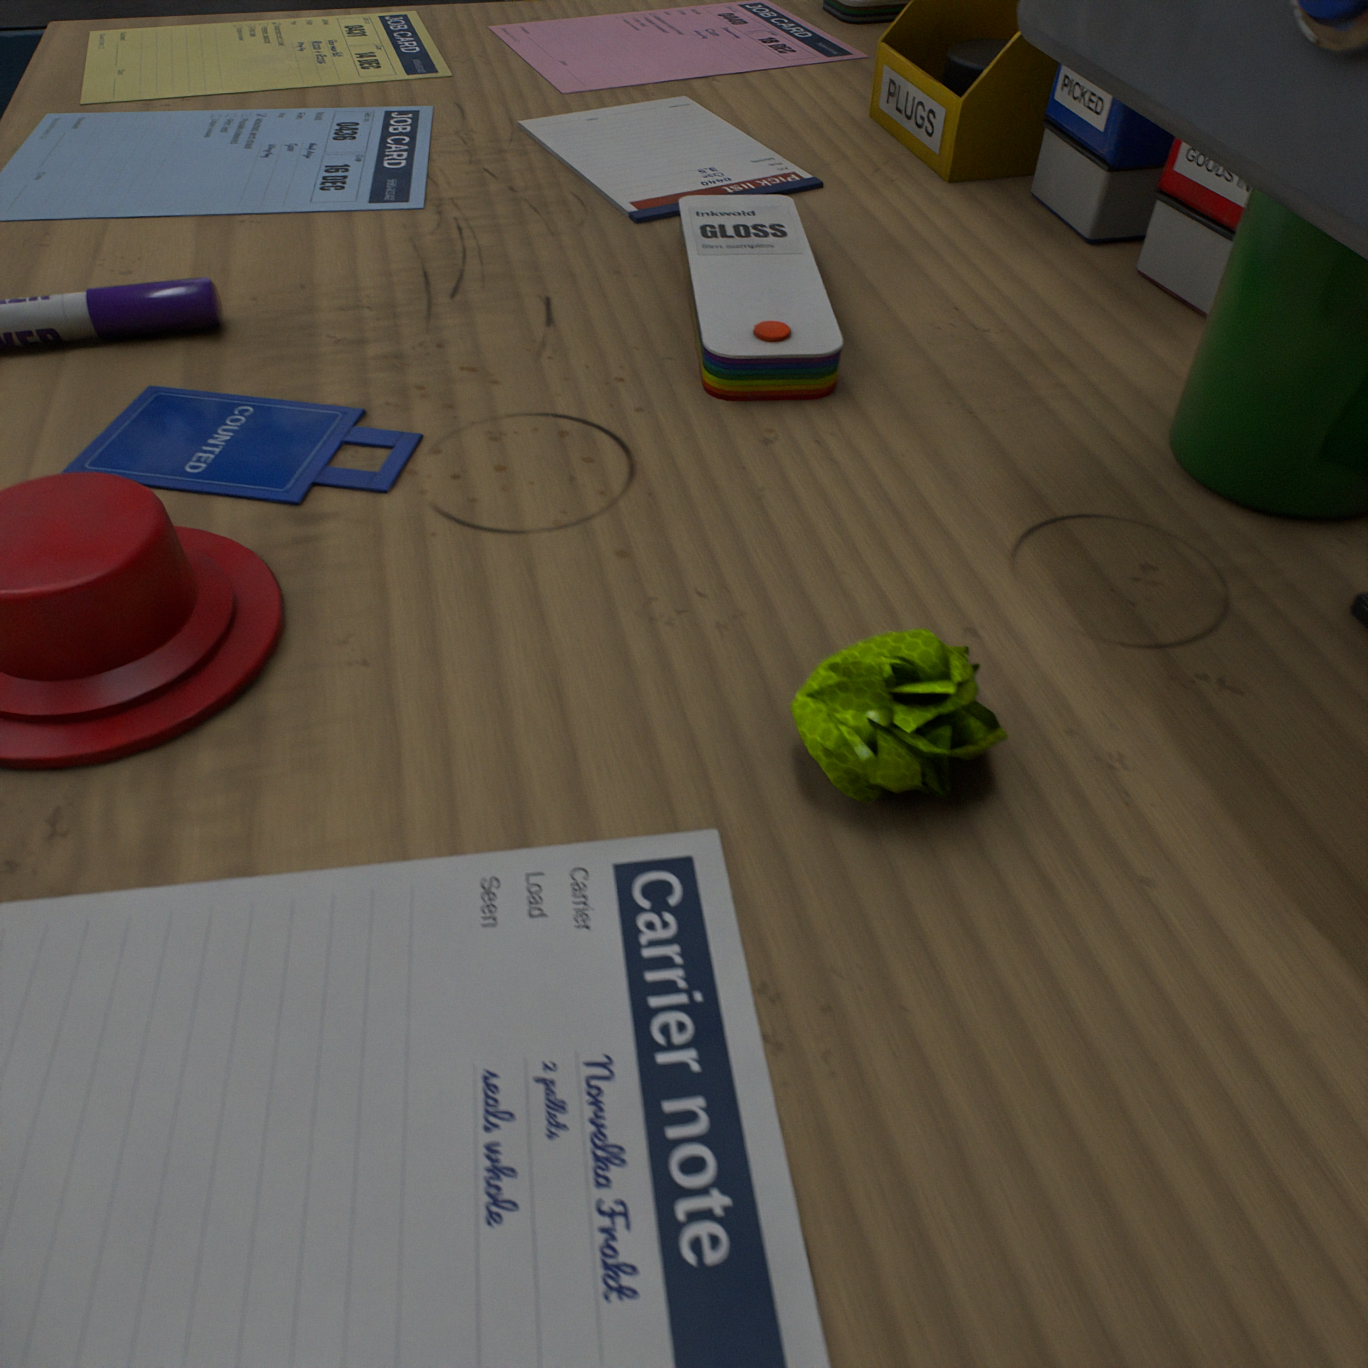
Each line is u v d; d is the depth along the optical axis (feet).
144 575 0.949
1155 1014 0.798
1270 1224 0.697
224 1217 0.686
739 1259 0.675
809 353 1.342
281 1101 0.738
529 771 0.947
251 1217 0.686
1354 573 1.163
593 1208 0.694
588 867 0.876
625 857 0.884
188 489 1.217
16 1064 0.752
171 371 1.402
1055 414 1.374
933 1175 0.714
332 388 1.381
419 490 1.232
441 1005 0.790
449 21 2.508
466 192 1.823
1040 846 0.903
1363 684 1.045
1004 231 1.759
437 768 0.948
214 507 1.202
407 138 1.983
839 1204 0.700
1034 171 1.925
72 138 1.949
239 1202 0.692
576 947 0.825
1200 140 0.794
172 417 1.316
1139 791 0.946
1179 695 1.029
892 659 0.882
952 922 0.850
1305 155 0.700
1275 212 1.070
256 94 2.137
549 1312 0.652
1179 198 1.540
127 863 0.872
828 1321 0.653
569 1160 0.715
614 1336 0.644
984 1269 0.675
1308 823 0.925
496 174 1.880
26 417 1.320
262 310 1.521
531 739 0.973
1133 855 0.898
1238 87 0.745
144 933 0.826
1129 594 1.131
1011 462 1.296
